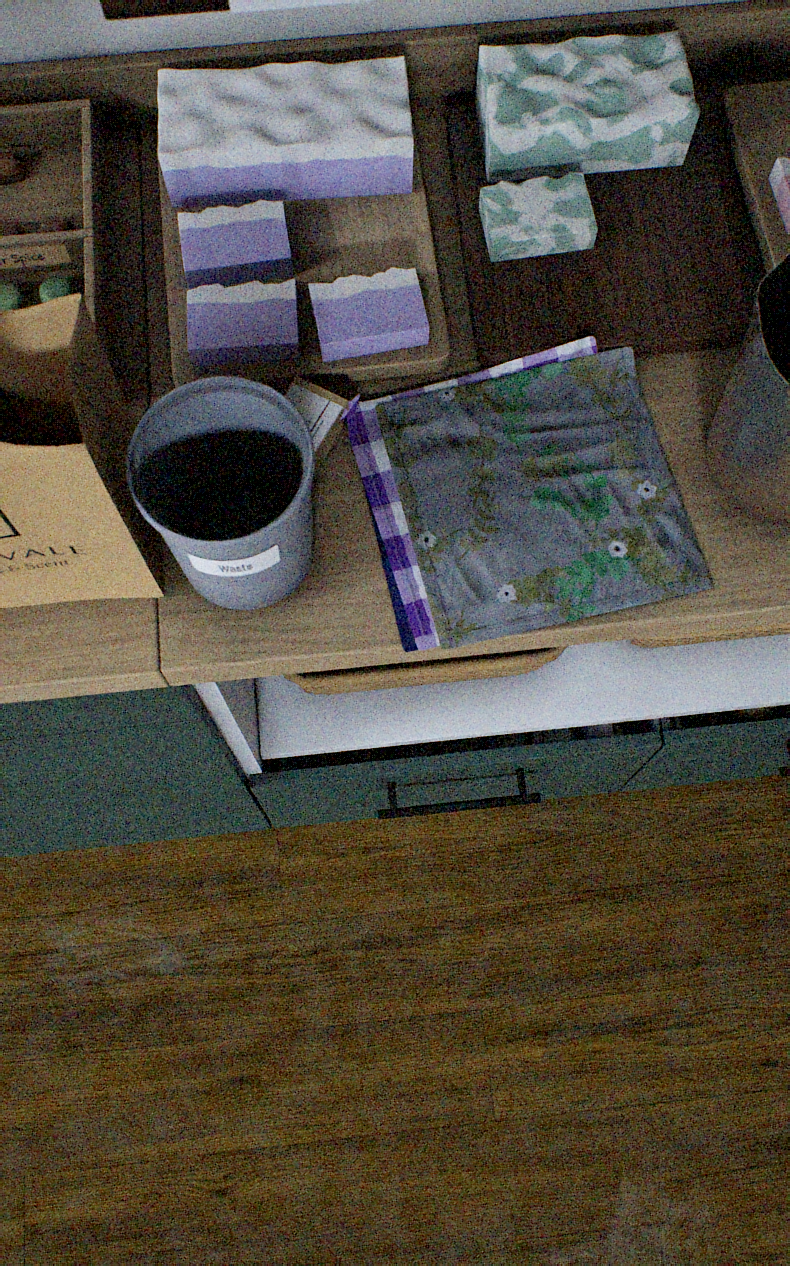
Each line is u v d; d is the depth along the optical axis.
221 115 0.854
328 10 0.878
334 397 0.828
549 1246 1.469
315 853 1.639
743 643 1.313
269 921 1.607
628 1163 1.501
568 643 0.823
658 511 0.820
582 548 0.811
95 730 0.985
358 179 0.880
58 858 1.638
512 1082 1.535
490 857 1.636
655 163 0.901
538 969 1.584
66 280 0.870
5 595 0.787
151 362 0.868
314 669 0.817
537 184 0.872
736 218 0.911
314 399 0.827
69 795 1.212
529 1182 1.494
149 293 0.889
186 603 0.802
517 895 1.618
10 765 1.064
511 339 0.853
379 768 1.287
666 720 1.414
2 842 1.427
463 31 0.899
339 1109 1.525
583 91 0.859
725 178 0.924
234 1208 1.485
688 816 1.654
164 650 0.791
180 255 0.880
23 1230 1.478
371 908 1.613
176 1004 1.570
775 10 0.905
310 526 0.755
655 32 0.912
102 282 0.870
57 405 0.720
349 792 1.360
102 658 0.789
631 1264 1.462
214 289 0.842
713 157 0.910
